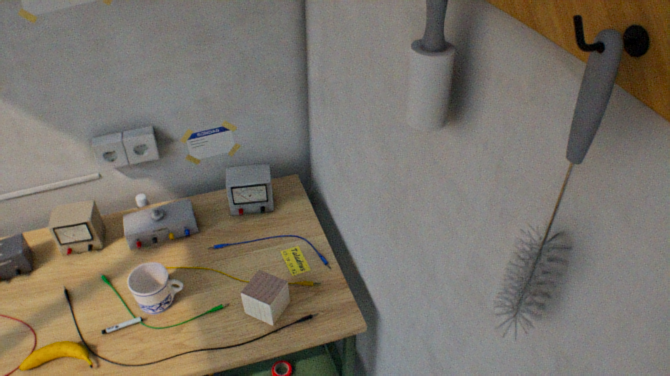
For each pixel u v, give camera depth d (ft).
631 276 1.248
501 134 1.741
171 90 3.978
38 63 3.402
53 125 3.760
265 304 3.357
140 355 3.256
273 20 3.911
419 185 2.540
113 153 4.049
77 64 3.535
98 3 3.313
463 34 1.827
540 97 1.486
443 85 1.808
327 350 4.549
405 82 2.431
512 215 1.780
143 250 4.042
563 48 1.260
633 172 1.180
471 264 2.166
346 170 3.781
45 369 3.097
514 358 1.944
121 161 4.064
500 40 1.614
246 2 3.735
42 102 3.603
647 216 1.159
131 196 4.480
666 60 0.945
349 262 4.300
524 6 1.367
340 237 4.421
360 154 3.369
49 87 3.554
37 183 4.020
